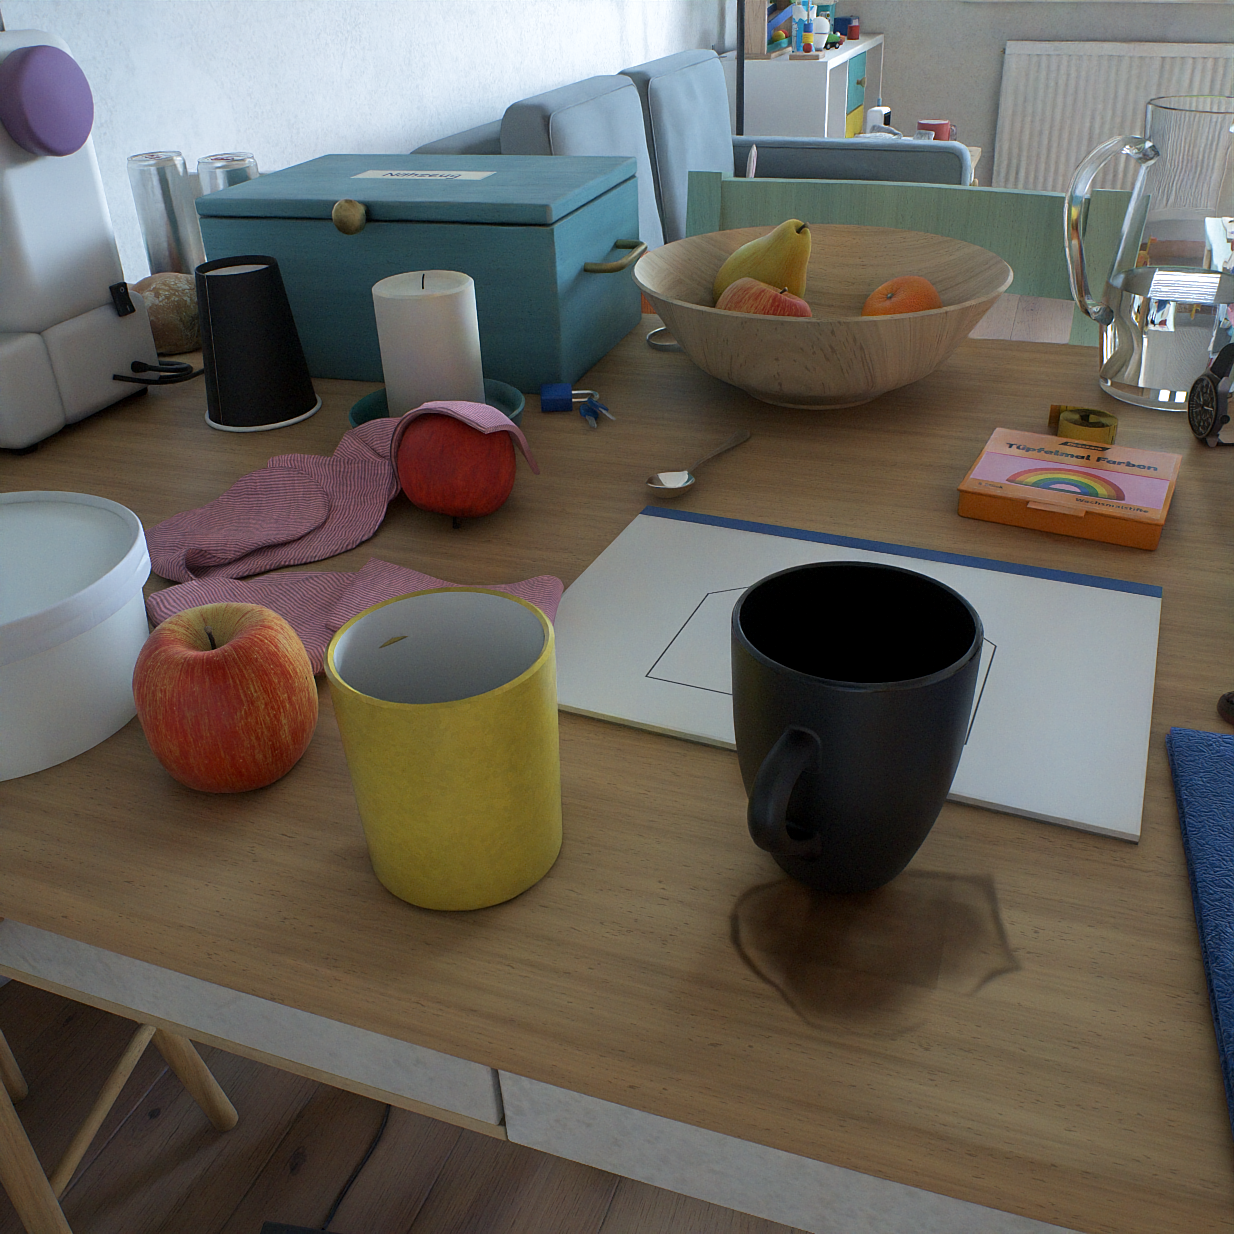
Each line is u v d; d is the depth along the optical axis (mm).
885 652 444
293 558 680
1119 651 559
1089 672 545
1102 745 496
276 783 504
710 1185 462
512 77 2340
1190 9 3781
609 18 2762
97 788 505
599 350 974
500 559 677
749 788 418
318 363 963
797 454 794
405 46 1955
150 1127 1211
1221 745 489
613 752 515
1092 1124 345
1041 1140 341
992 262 871
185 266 1176
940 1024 380
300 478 735
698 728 519
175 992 528
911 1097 357
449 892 425
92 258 866
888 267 956
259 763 483
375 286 772
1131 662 550
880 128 3067
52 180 819
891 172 2842
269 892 446
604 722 534
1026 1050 370
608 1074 382
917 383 907
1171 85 3827
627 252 1010
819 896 433
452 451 681
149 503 766
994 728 510
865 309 892
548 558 676
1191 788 466
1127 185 4025
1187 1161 333
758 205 1112
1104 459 721
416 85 2007
